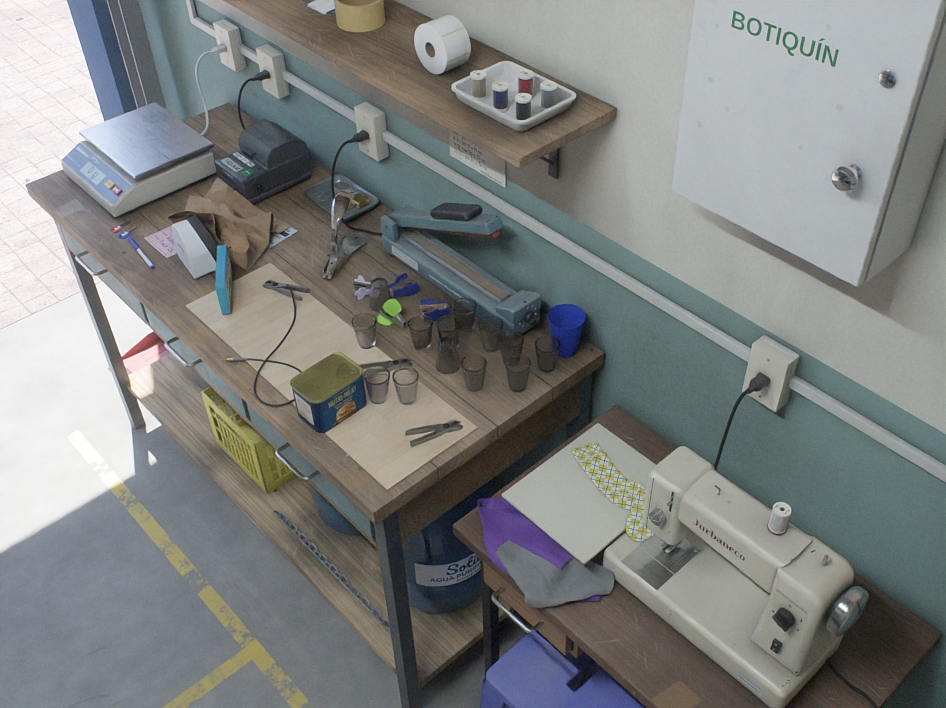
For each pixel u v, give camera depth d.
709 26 1.299
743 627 1.629
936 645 1.728
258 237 2.302
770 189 1.352
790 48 1.223
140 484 2.937
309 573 2.481
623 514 1.800
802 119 1.260
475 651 2.524
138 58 2.877
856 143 1.218
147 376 3.003
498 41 1.831
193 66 2.887
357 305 2.151
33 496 2.909
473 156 2.056
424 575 2.265
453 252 2.198
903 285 1.426
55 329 3.446
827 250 1.329
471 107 1.686
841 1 1.144
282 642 2.550
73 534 2.807
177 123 2.529
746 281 1.653
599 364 2.045
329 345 2.055
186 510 2.864
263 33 2.481
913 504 1.612
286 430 1.888
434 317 2.102
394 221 2.208
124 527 2.823
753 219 1.400
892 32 1.116
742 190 1.389
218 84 2.818
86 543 2.784
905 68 1.125
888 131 1.179
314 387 1.846
